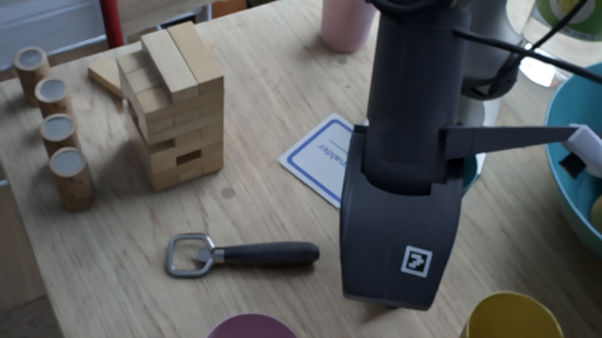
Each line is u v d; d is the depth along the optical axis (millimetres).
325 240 667
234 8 1722
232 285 630
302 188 700
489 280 656
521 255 676
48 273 619
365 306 629
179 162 669
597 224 661
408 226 462
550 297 650
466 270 660
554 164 682
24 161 689
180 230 659
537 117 788
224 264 642
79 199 646
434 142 472
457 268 661
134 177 690
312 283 638
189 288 624
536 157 753
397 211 465
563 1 728
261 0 1996
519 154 753
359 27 787
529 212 708
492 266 665
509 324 550
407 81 470
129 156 705
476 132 462
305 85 785
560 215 709
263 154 722
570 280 663
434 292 457
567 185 697
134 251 641
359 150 488
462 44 477
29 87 706
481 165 720
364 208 468
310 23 847
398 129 473
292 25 842
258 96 769
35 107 732
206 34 820
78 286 615
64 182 622
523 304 526
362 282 462
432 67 467
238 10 1736
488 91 658
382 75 481
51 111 675
